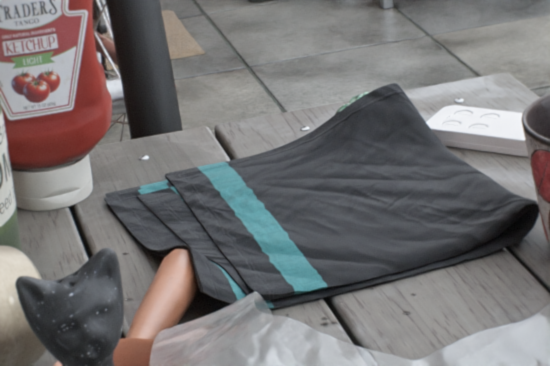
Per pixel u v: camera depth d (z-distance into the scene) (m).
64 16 0.872
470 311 0.758
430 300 0.772
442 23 3.889
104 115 0.900
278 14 4.067
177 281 0.765
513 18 3.877
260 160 0.939
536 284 0.778
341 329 0.754
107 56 1.503
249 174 0.920
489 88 1.028
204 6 4.185
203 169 0.938
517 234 0.817
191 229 0.860
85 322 0.574
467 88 1.031
